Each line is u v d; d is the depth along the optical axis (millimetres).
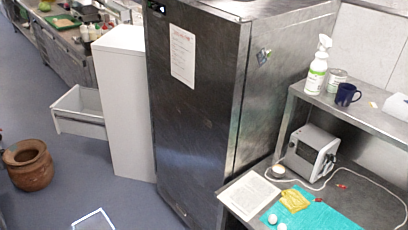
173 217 2527
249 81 1395
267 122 1700
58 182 2780
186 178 2039
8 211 2503
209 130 1613
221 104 1452
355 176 1763
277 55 1448
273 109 1675
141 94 2276
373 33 1561
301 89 1557
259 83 1458
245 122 1542
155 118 2085
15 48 5146
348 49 1690
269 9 1367
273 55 1426
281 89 1629
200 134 1699
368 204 1598
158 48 1723
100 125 2586
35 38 4494
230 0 1466
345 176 1759
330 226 1473
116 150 2686
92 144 3230
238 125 1529
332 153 1666
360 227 1476
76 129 2698
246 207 1546
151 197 2687
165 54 1687
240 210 1530
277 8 1387
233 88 1343
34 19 4103
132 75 2198
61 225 2419
